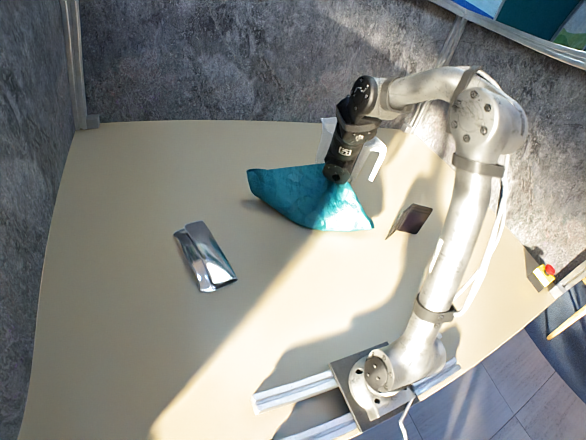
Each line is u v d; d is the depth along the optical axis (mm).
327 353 551
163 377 448
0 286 339
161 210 713
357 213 768
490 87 288
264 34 927
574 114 769
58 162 678
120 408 390
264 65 1007
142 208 702
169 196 753
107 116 918
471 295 332
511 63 940
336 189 791
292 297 627
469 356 600
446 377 521
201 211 743
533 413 1217
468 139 282
